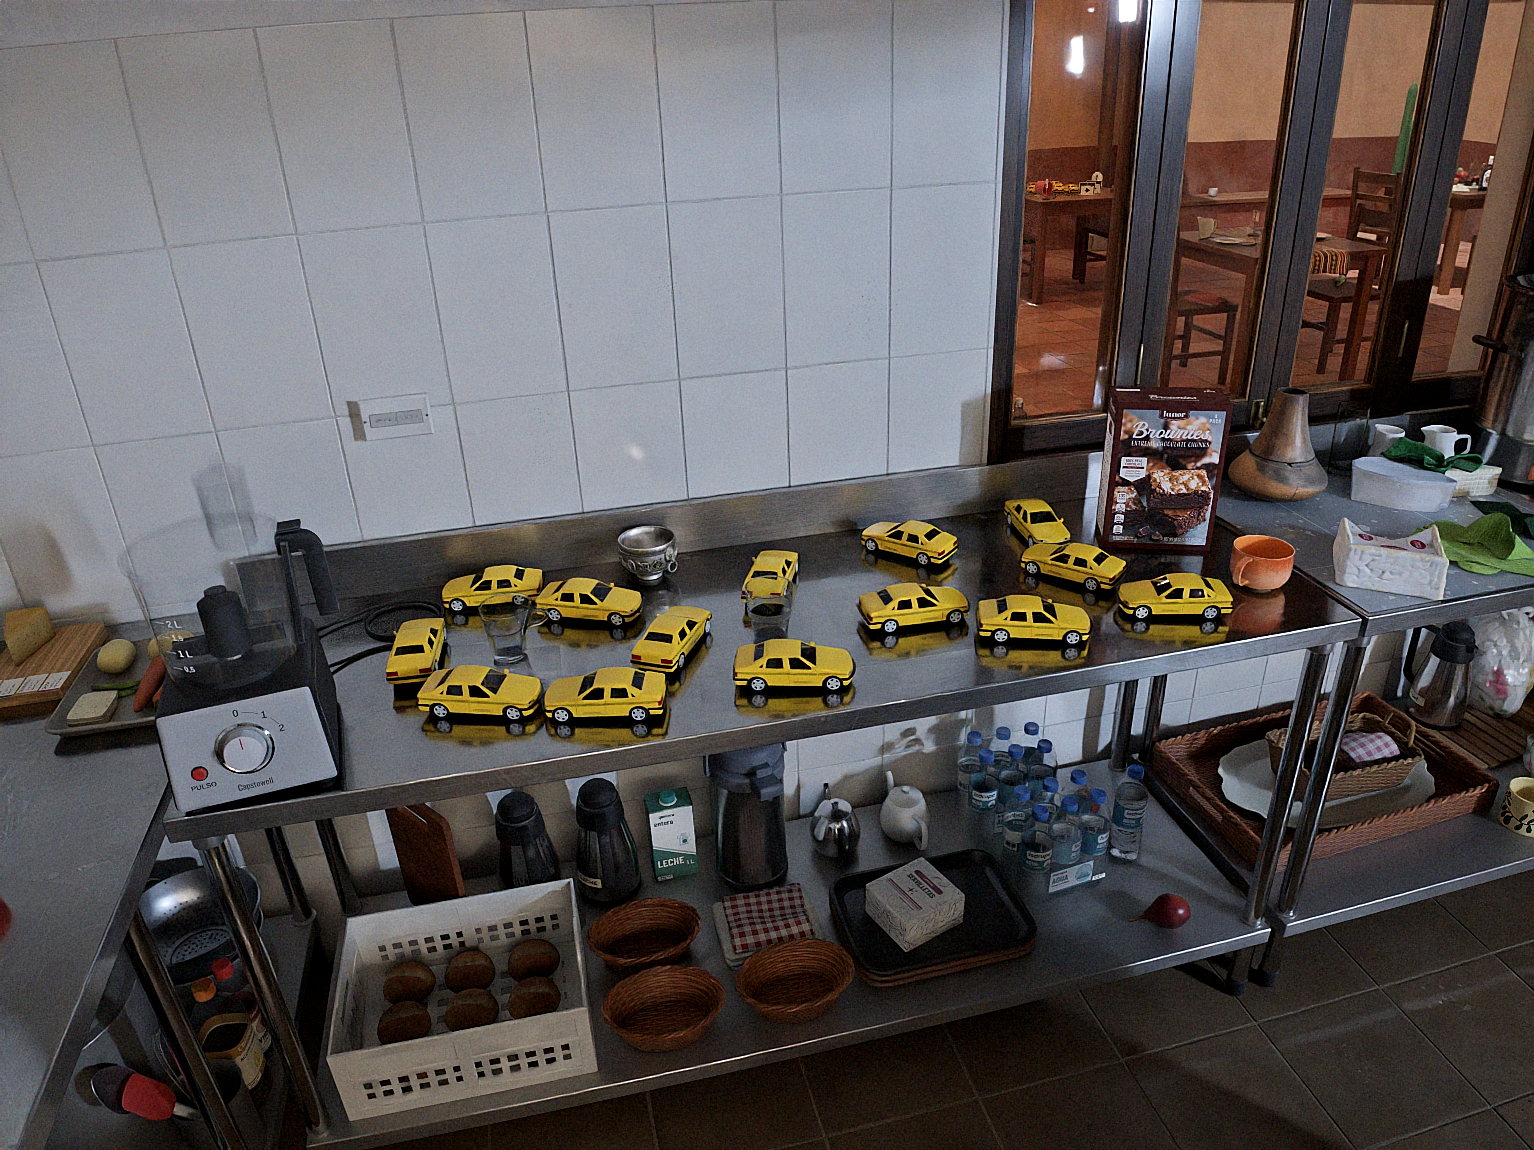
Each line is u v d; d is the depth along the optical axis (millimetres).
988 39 1743
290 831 2095
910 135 1785
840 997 1891
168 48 1478
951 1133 1846
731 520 1981
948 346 1971
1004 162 1854
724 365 1887
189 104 1516
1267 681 2550
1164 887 2099
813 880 2167
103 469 1711
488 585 1863
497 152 1647
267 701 1318
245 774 1332
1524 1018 1980
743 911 2031
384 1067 1656
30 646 1672
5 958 1110
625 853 2091
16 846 1281
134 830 1306
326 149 1588
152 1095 1501
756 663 1529
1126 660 1581
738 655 1561
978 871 2121
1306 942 2197
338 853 2050
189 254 1604
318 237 1639
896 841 2252
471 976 1900
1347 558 1738
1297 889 1971
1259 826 2237
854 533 2035
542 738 1460
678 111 1683
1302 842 1923
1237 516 2033
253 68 1516
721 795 2052
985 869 2123
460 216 1676
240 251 1620
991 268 1926
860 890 2089
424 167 1632
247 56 1508
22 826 1317
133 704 1533
